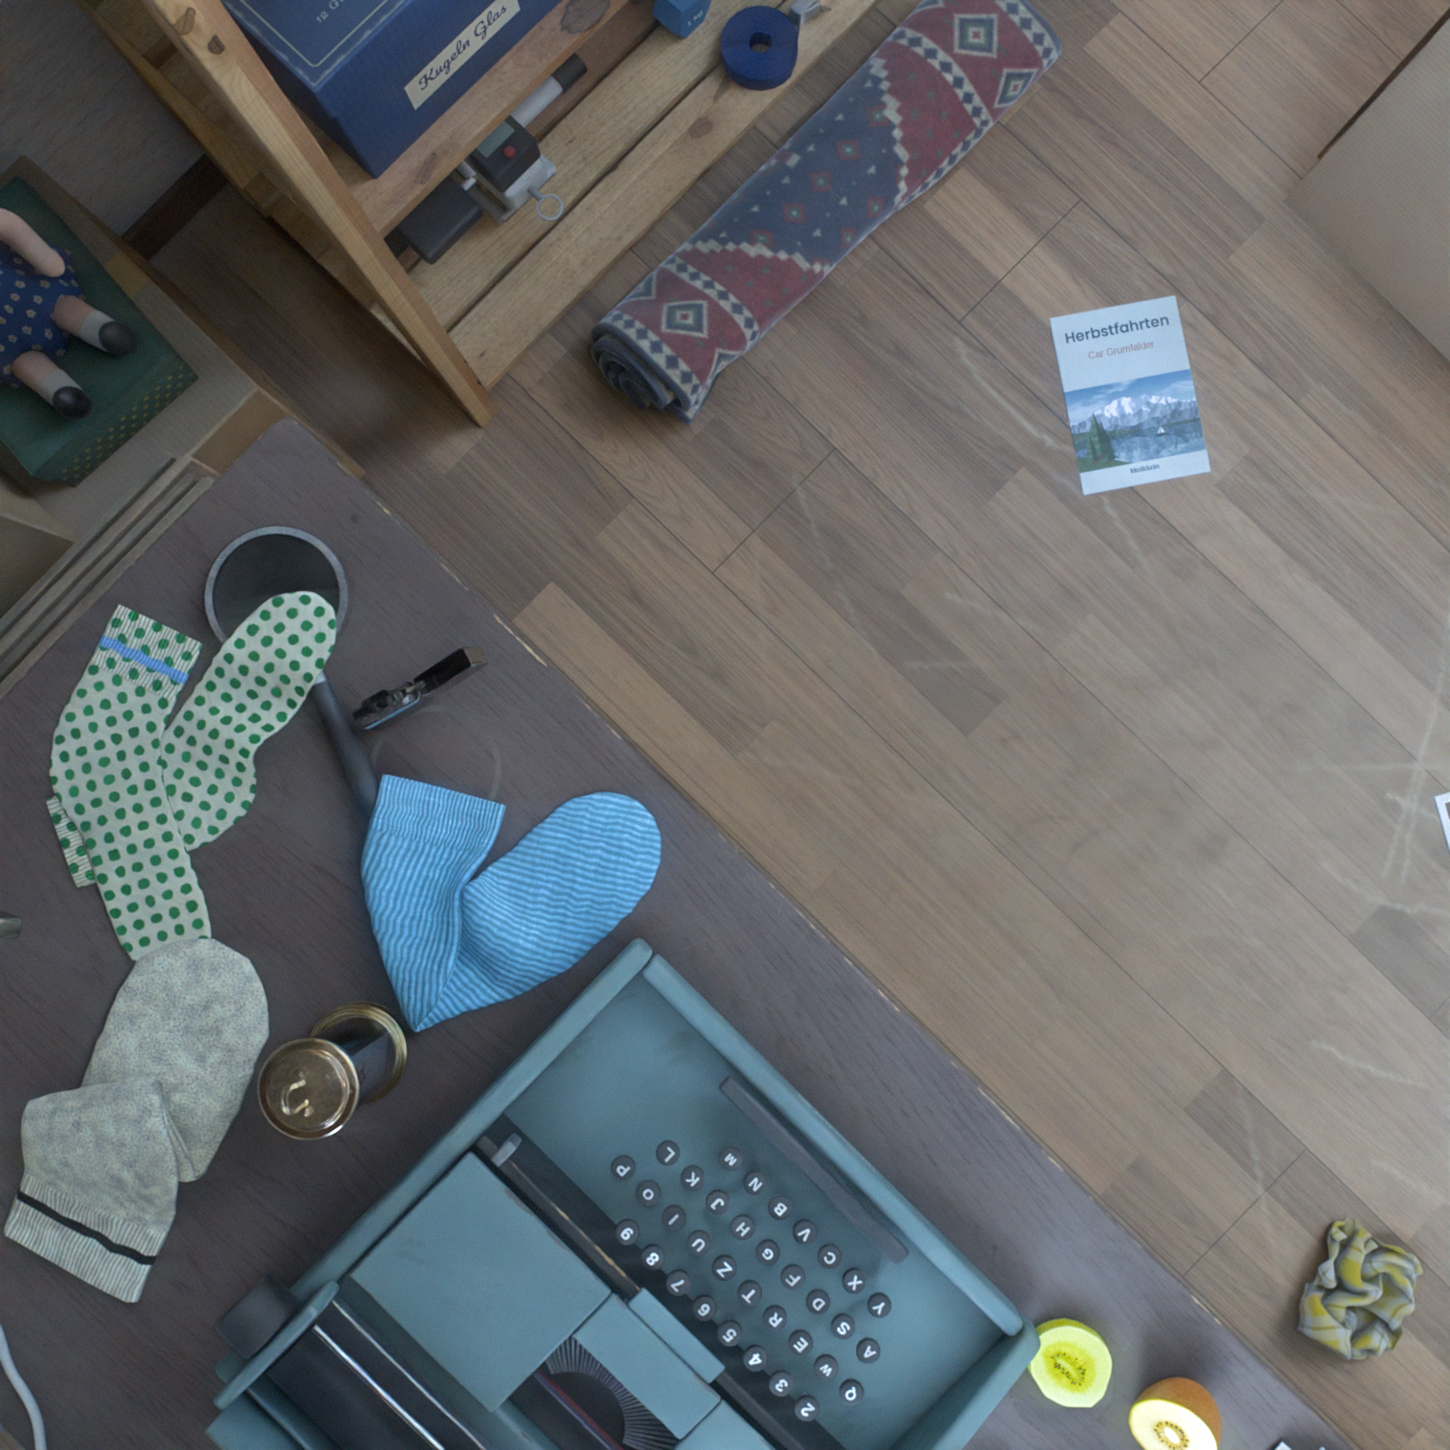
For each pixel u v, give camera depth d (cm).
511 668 79.6
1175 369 155.6
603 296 156.3
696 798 154.3
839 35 149.2
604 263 148.4
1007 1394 78.0
